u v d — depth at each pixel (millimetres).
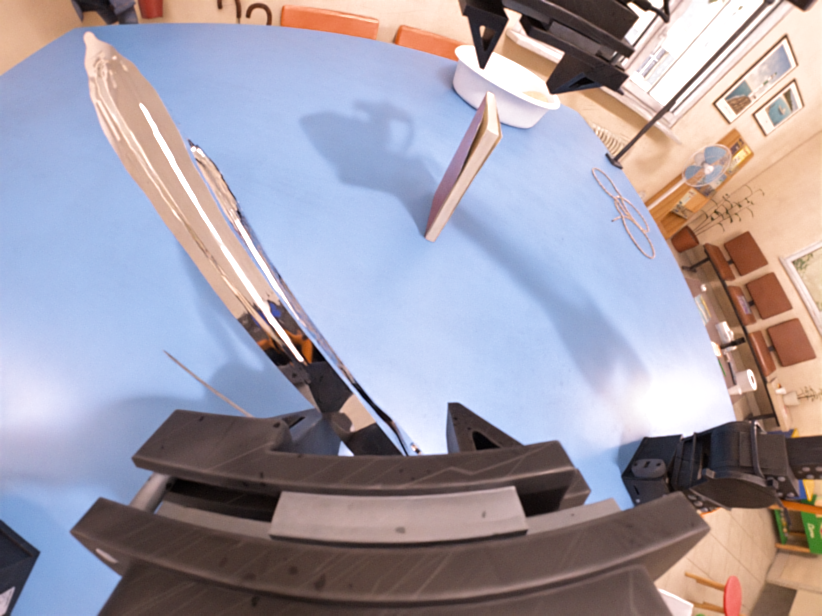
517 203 488
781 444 153
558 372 354
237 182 343
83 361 199
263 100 438
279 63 516
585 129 876
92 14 639
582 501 57
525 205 494
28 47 452
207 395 232
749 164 1807
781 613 820
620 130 1660
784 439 153
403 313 328
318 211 358
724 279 2130
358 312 314
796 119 1257
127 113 60
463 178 286
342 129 449
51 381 179
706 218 2397
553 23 121
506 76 716
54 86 325
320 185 378
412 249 372
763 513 1440
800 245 1602
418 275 356
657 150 1800
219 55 486
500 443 77
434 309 342
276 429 52
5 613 81
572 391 347
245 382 249
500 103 582
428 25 1087
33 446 150
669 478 254
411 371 301
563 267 449
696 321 554
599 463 310
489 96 275
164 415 210
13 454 139
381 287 335
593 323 415
